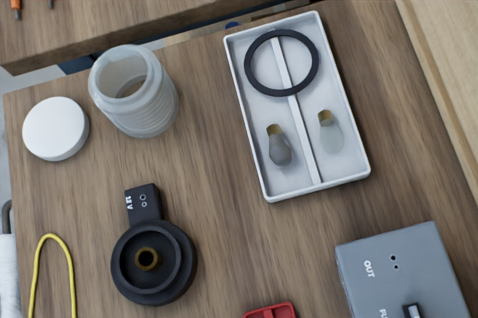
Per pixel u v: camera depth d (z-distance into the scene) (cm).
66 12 70.0
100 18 68.9
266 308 53.9
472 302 52.2
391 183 56.9
